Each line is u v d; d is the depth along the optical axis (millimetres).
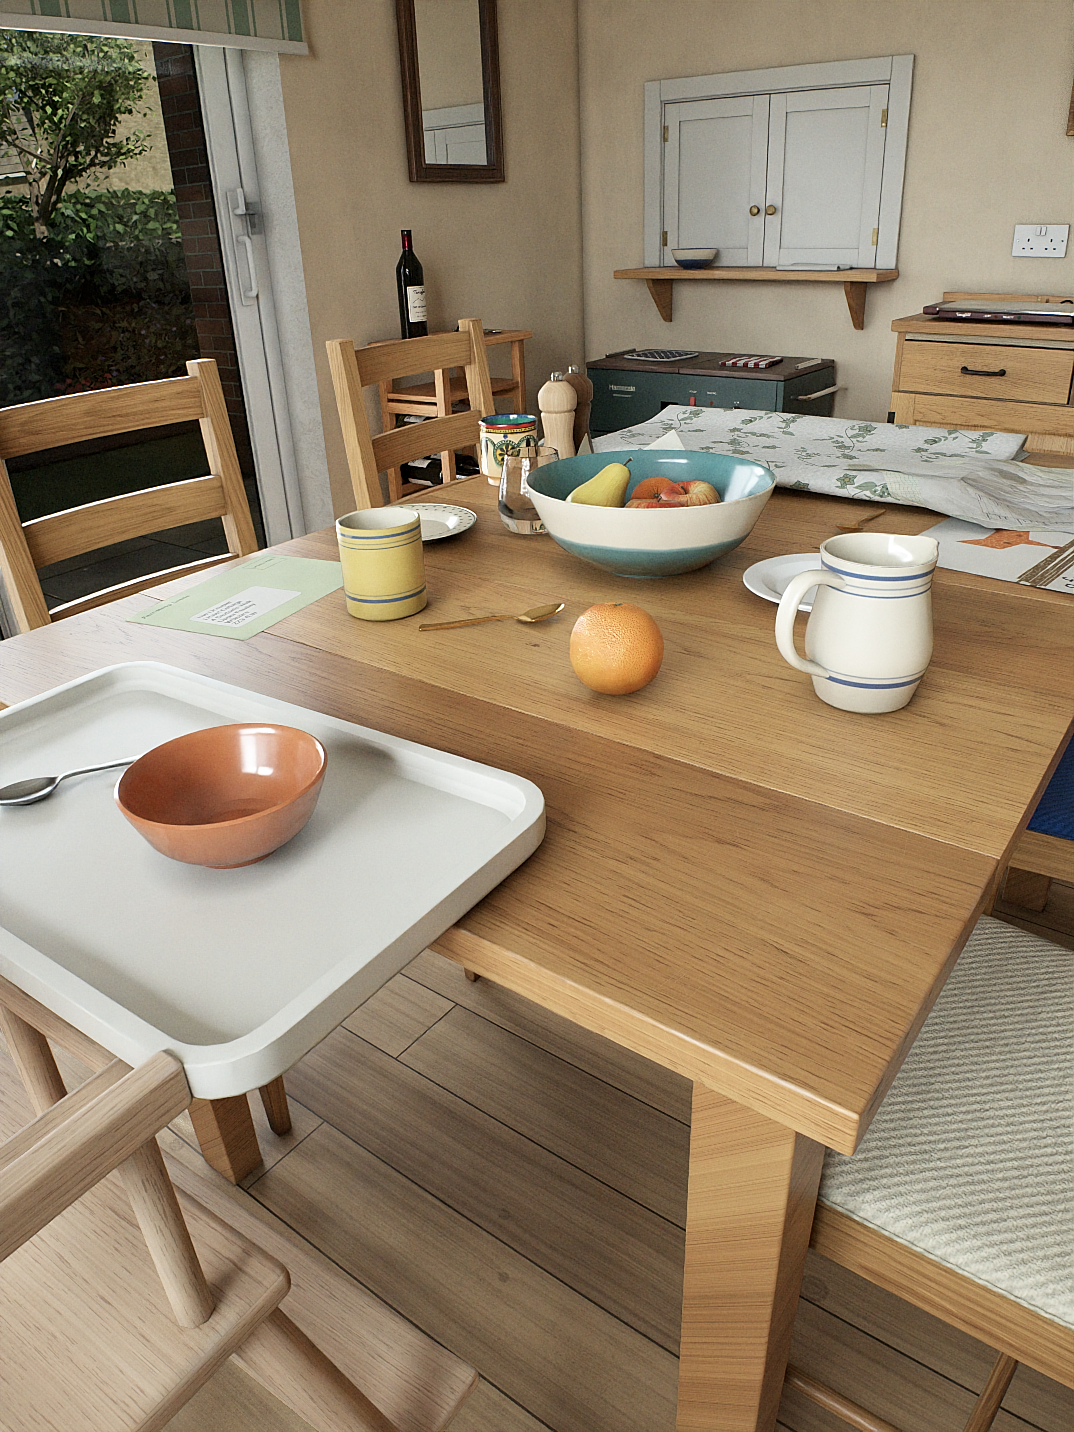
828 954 509
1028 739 703
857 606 708
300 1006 445
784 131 2974
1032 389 2433
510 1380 1016
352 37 2532
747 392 2910
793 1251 654
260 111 2478
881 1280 711
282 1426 977
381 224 2779
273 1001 473
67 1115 426
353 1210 1210
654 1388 1002
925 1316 1056
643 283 3461
